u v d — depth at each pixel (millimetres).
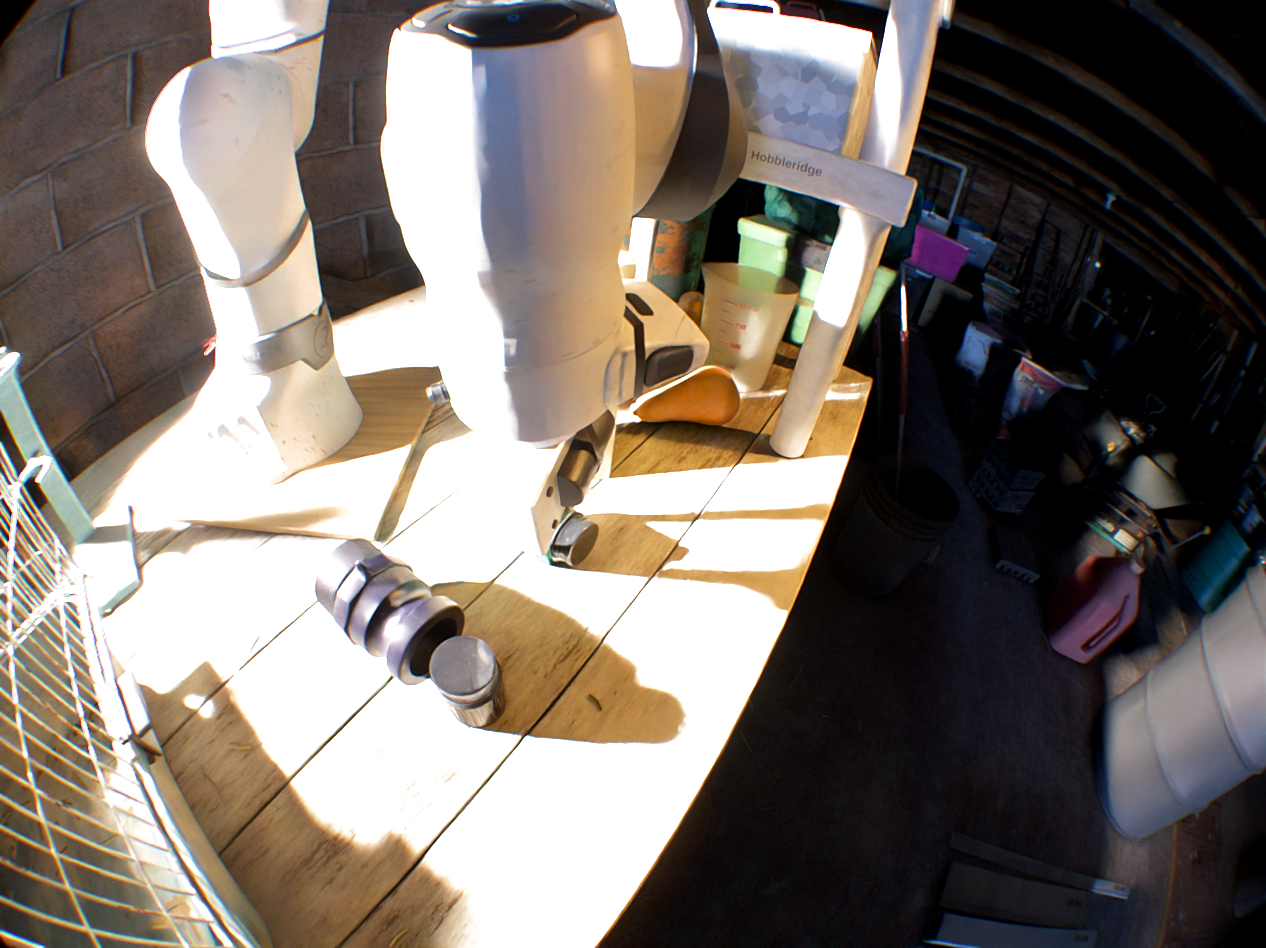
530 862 206
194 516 322
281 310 308
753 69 321
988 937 538
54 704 134
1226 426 2788
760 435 539
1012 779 907
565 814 231
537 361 170
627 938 651
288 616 289
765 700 1099
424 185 111
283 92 180
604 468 439
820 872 770
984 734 1025
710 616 350
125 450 373
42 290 322
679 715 288
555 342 168
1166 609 1453
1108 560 1125
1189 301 3649
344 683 264
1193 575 1573
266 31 160
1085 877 598
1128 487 1517
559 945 171
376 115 873
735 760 975
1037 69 2259
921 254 3470
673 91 167
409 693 271
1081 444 2689
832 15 2215
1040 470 1635
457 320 159
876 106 269
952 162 4201
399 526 373
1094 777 858
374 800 214
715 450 507
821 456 526
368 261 1129
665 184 199
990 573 1521
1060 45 1489
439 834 209
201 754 192
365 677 271
